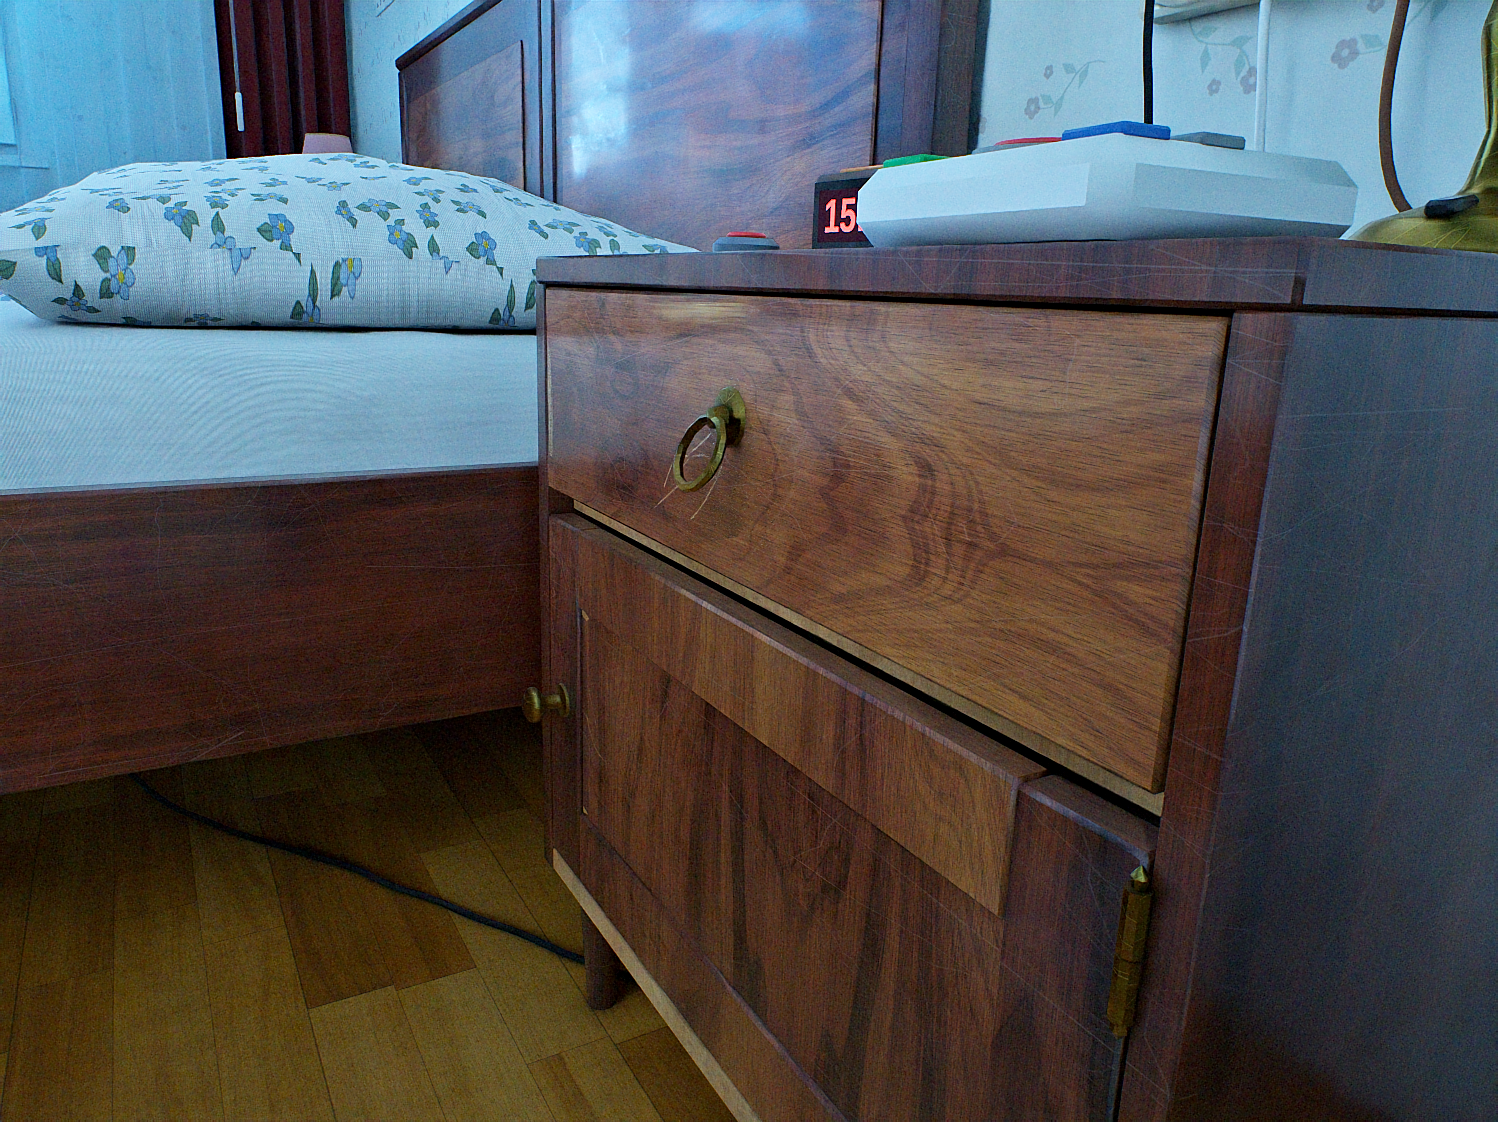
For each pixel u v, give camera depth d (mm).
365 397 741
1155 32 760
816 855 481
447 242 878
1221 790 288
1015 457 342
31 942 896
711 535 532
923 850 405
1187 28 737
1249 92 702
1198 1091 319
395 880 1007
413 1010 829
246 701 713
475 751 1288
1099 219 342
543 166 1686
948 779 388
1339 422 276
